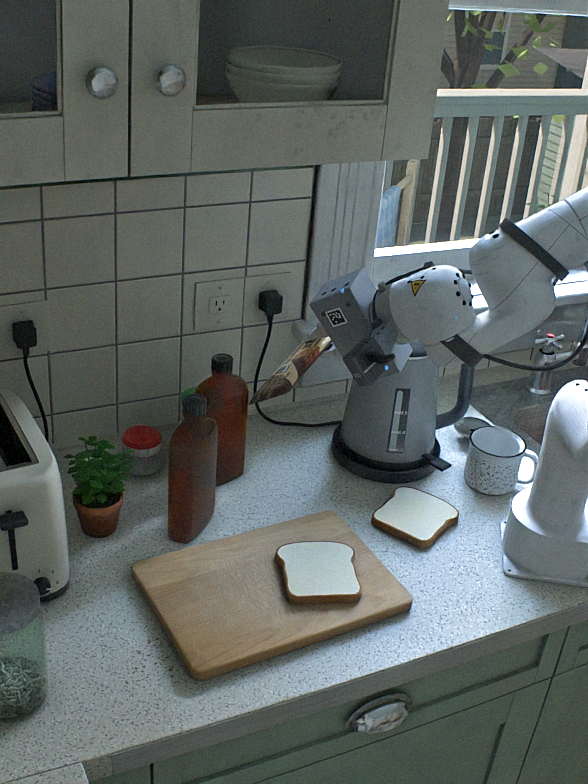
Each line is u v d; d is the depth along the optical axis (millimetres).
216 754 1146
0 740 1002
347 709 1219
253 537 1326
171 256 1444
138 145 1008
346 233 1549
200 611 1186
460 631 1214
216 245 1469
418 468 1518
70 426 1508
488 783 1481
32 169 970
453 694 1310
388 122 1131
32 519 1128
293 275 1559
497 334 1120
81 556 1286
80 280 1396
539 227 1095
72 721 1036
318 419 1655
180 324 1508
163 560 1267
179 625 1161
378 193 1536
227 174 1419
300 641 1159
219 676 1116
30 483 1114
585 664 1432
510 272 1098
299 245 1536
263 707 1080
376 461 1495
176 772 1116
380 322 1150
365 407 1476
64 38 920
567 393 1233
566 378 1860
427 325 1128
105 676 1100
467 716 1347
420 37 1094
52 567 1177
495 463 1458
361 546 1326
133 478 1457
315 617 1193
